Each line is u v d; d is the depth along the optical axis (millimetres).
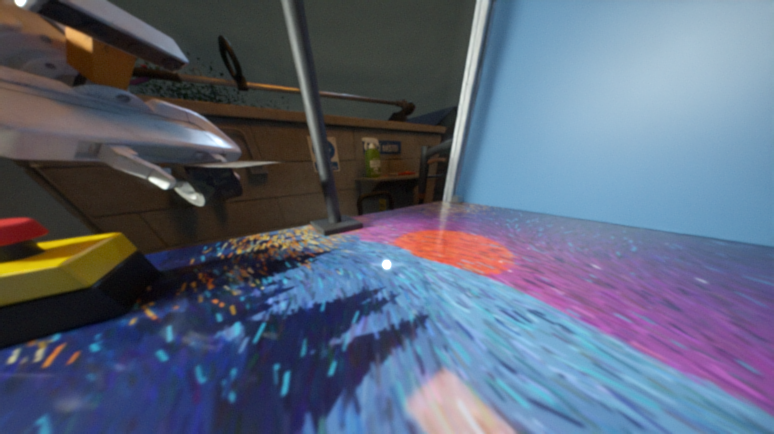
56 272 99
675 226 216
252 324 112
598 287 132
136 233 748
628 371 80
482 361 86
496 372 82
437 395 74
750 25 154
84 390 81
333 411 71
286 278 157
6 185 1384
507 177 335
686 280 136
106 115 160
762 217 177
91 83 182
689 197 202
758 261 156
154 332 109
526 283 139
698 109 182
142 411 73
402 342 97
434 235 237
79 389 81
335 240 232
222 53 742
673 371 80
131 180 677
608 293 126
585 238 212
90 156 155
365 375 82
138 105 189
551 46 240
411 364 86
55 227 1581
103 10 135
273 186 934
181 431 67
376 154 1024
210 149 231
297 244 225
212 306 128
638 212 233
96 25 134
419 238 229
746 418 65
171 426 68
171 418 70
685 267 151
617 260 165
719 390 73
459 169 395
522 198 328
